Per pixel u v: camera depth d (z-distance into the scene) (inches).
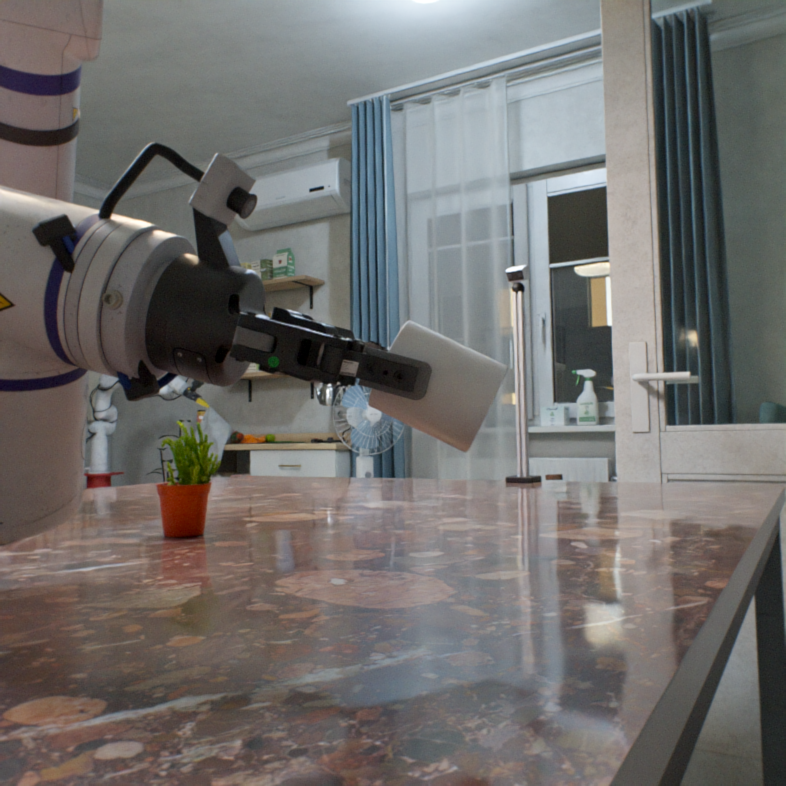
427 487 56.82
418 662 13.45
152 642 15.06
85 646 14.86
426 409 16.48
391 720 10.75
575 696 11.59
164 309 16.81
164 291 16.87
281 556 25.52
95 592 20.07
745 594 28.22
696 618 16.23
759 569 34.68
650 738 10.74
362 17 129.93
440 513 38.30
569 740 9.95
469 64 147.16
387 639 14.99
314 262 180.98
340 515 38.16
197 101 161.35
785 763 50.61
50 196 37.33
